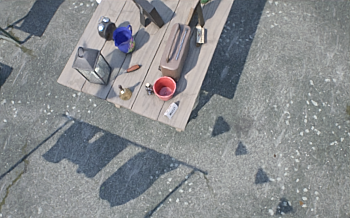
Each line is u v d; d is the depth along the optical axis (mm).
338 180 1633
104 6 1214
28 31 2072
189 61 1110
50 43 2029
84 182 1712
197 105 1822
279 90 1821
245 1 2044
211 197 1644
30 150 1793
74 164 1749
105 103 1863
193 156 1723
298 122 1750
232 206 1622
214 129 1767
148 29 1166
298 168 1666
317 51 1891
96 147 1775
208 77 1878
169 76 1014
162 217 1626
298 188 1632
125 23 1182
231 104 1811
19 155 1787
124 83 1097
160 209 1640
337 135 1713
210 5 1185
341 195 1607
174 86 989
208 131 1765
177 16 1178
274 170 1670
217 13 1171
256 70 1873
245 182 1659
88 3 2118
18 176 1746
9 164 1773
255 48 1924
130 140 1776
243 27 1979
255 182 1655
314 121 1747
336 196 1607
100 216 1647
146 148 1755
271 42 1931
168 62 945
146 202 1656
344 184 1625
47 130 1828
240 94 1828
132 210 1647
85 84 1106
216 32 1143
